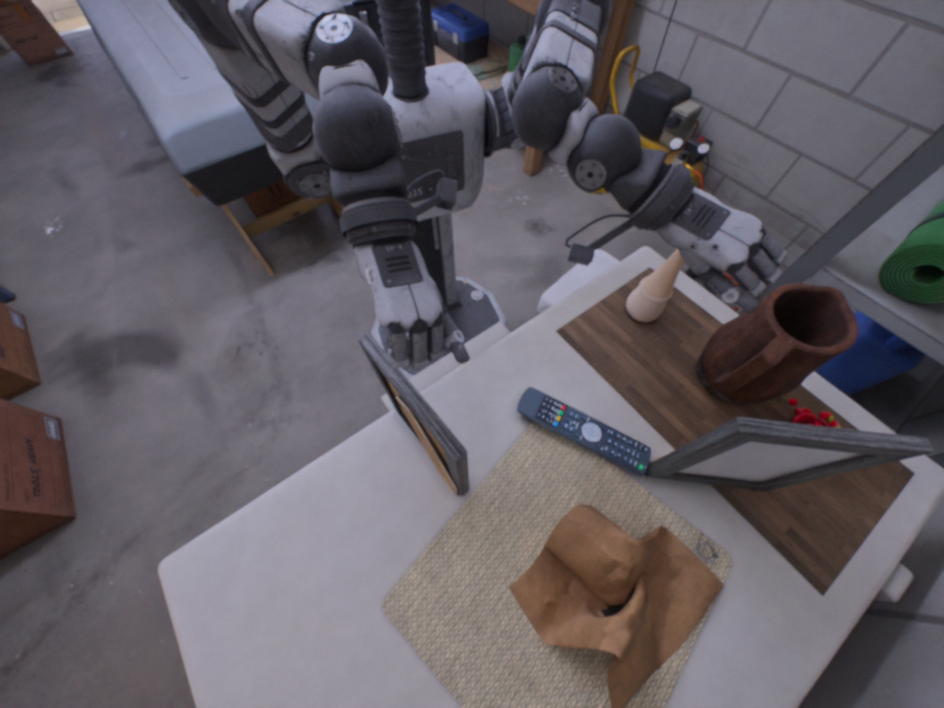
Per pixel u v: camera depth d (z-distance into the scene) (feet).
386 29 1.866
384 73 1.048
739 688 1.414
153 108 3.917
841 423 1.914
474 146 2.361
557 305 2.297
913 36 3.936
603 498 1.735
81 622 3.818
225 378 5.164
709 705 1.391
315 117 0.939
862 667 1.719
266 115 1.675
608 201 6.918
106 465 4.589
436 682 1.425
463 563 1.608
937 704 1.399
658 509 1.711
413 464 1.825
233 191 4.590
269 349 5.389
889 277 2.102
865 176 4.789
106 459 4.625
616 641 1.234
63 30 10.447
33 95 8.776
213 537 1.671
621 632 1.258
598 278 2.401
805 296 1.636
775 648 1.473
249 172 4.525
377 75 1.025
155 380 5.152
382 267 0.991
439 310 1.030
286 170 2.057
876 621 1.864
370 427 1.922
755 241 1.111
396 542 1.659
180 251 6.331
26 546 4.158
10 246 6.399
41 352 5.374
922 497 1.745
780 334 1.517
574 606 1.526
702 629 1.503
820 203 5.309
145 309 5.742
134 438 4.754
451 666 1.439
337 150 0.940
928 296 2.017
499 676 1.424
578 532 1.490
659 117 5.575
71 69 9.372
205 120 3.950
